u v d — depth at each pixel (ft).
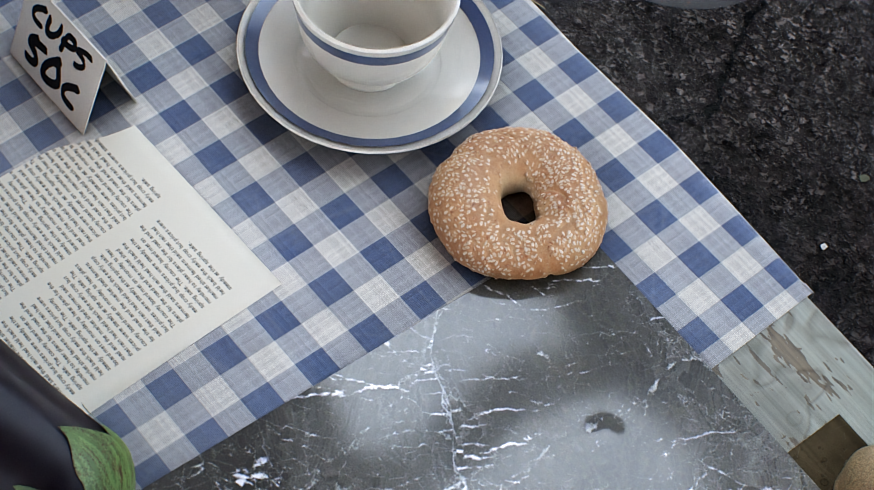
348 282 2.877
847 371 2.883
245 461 2.675
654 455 2.755
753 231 3.024
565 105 3.128
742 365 2.869
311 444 2.704
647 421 2.788
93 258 2.849
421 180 3.005
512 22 3.222
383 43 3.122
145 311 2.805
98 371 2.736
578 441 2.756
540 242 2.870
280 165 2.991
